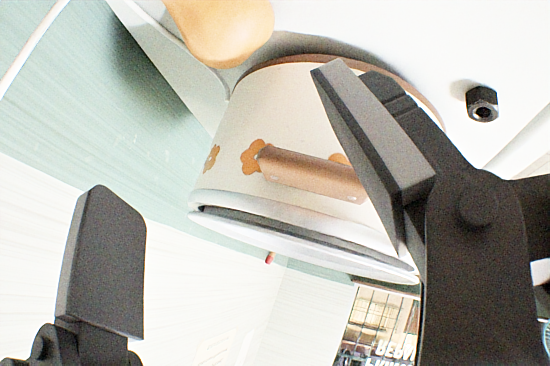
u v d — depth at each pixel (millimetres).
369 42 216
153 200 483
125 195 413
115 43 317
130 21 271
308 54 230
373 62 237
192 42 187
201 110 445
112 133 360
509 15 130
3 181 217
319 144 199
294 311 1972
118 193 398
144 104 405
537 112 191
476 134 268
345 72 53
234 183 212
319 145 199
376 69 214
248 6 173
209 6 169
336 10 196
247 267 1133
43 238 280
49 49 231
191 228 635
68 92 275
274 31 240
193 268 686
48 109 255
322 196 188
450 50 186
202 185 241
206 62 201
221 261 853
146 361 544
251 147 217
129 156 403
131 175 417
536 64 151
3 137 208
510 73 172
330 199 187
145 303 515
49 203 283
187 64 331
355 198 171
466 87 214
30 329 260
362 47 224
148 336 541
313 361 1825
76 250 56
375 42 214
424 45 195
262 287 1496
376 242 183
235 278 1020
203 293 777
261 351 1913
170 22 262
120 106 361
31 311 263
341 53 240
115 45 318
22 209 246
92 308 52
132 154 408
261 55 278
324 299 1962
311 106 210
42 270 280
